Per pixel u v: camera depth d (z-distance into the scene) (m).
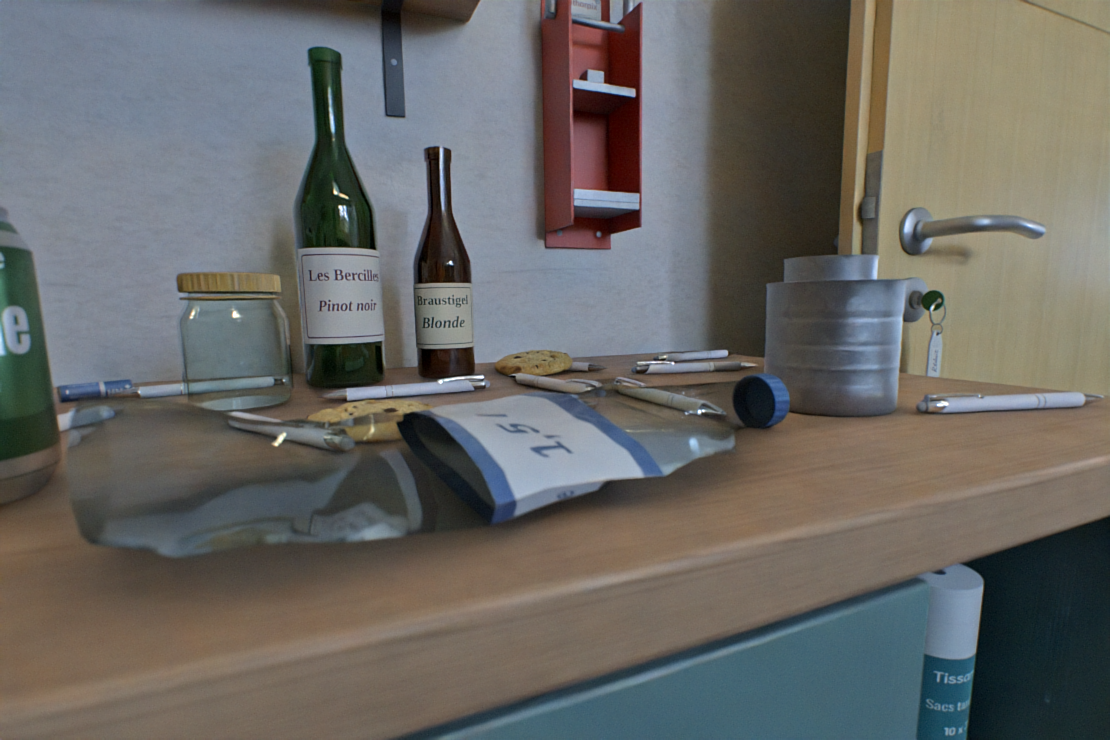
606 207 0.686
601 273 0.791
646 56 0.775
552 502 0.206
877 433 0.301
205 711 0.114
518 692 0.143
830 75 0.908
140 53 0.557
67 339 0.563
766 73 0.858
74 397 0.450
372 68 0.642
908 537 0.199
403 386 0.448
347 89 0.635
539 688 0.145
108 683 0.108
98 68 0.545
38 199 0.540
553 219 0.718
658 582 0.156
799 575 0.179
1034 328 0.745
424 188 0.682
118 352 0.581
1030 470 0.231
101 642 0.121
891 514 0.194
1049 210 0.725
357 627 0.127
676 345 0.856
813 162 0.917
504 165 0.717
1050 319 0.758
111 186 0.561
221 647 0.119
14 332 0.207
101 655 0.117
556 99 0.683
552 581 0.147
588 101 0.700
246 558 0.162
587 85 0.661
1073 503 0.241
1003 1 0.639
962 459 0.249
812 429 0.314
